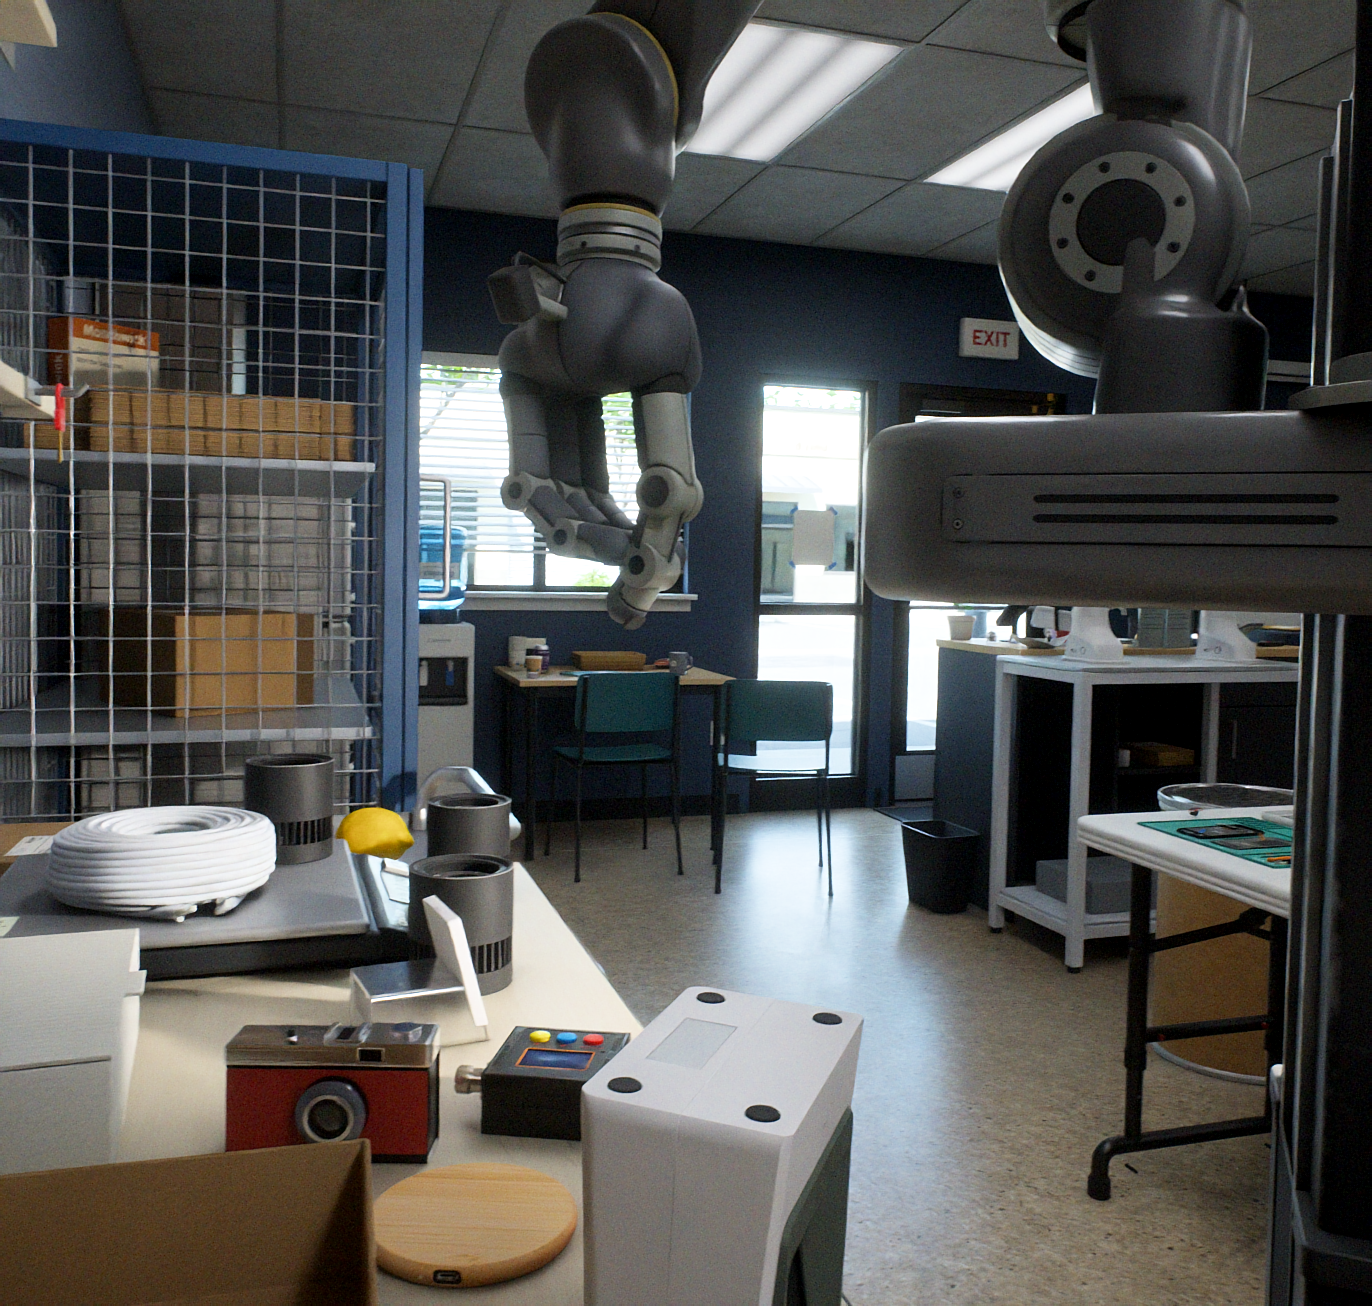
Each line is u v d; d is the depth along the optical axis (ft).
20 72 7.767
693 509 2.310
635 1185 1.282
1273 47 12.392
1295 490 1.584
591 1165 1.298
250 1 11.816
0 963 2.520
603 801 19.741
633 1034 2.806
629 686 16.076
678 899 15.140
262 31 12.487
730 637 20.256
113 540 8.905
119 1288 1.732
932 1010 11.506
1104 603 1.707
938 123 14.693
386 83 13.791
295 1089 2.170
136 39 12.745
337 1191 1.805
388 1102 2.173
